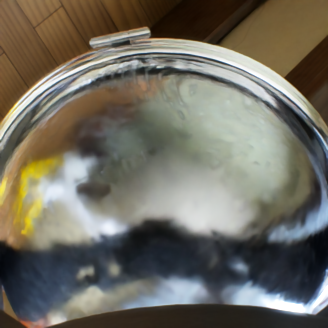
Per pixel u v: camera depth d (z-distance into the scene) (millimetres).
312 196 164
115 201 150
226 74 171
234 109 160
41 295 159
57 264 154
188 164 151
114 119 156
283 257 156
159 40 170
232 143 155
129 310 56
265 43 1082
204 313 55
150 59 170
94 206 151
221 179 151
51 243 155
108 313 56
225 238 150
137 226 149
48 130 163
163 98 158
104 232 150
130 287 151
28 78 1180
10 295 169
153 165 150
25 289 162
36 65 1184
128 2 1257
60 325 56
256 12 1176
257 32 1121
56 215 154
